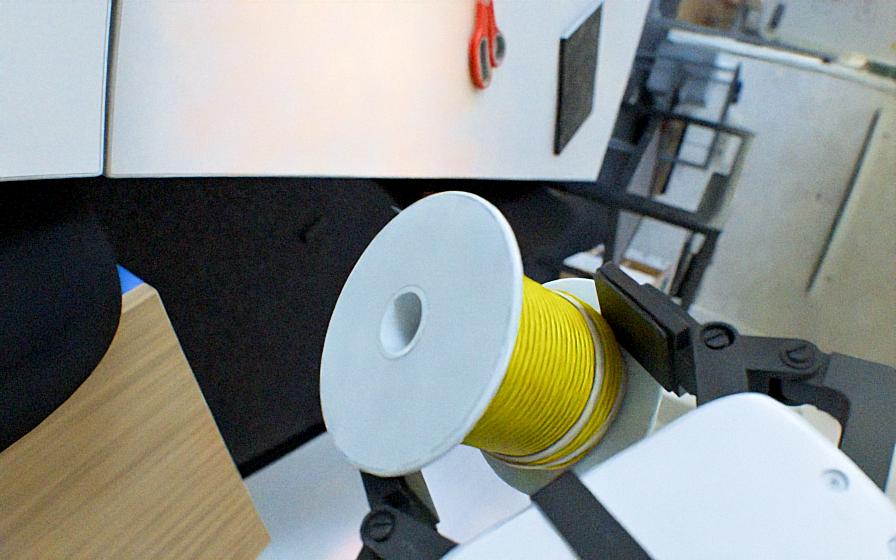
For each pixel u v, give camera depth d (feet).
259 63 1.157
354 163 1.576
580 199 13.424
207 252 4.079
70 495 0.997
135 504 1.163
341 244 5.523
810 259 14.937
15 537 0.907
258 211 4.378
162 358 1.095
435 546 0.401
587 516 0.348
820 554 0.272
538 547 0.348
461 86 1.937
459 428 0.394
